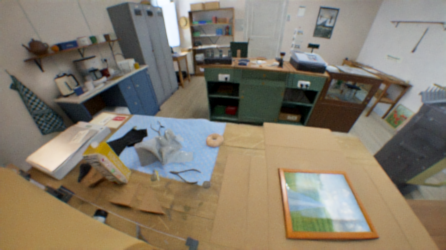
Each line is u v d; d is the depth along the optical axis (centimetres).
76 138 56.9
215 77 165.2
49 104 109.1
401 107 185.7
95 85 131.1
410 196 105.2
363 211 33.9
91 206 37.9
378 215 33.5
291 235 31.6
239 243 32.0
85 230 13.4
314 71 138.6
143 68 184.3
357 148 57.1
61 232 11.8
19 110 85.7
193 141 63.9
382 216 33.0
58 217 13.8
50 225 12.1
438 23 126.3
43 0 86.6
